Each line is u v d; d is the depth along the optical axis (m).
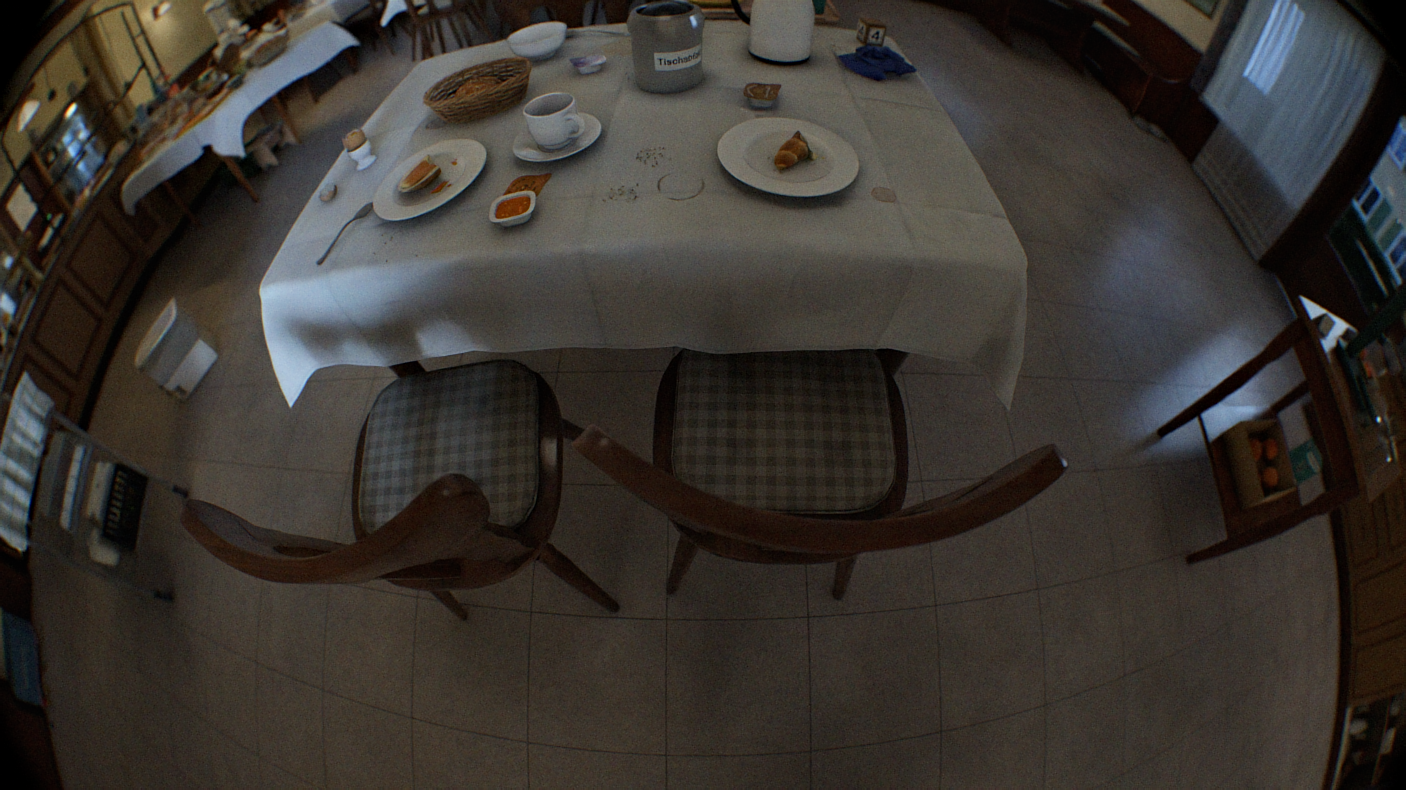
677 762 0.926
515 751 0.918
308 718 0.880
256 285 1.575
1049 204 1.769
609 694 0.994
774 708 0.983
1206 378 1.389
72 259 0.907
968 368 1.370
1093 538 1.132
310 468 1.209
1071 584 1.079
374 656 0.989
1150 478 1.205
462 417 0.761
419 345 0.712
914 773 0.895
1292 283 1.655
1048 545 1.131
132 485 0.842
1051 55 2.877
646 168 0.629
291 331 0.641
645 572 1.121
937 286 0.605
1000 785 0.855
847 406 0.773
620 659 1.031
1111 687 0.934
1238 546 0.841
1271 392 1.375
